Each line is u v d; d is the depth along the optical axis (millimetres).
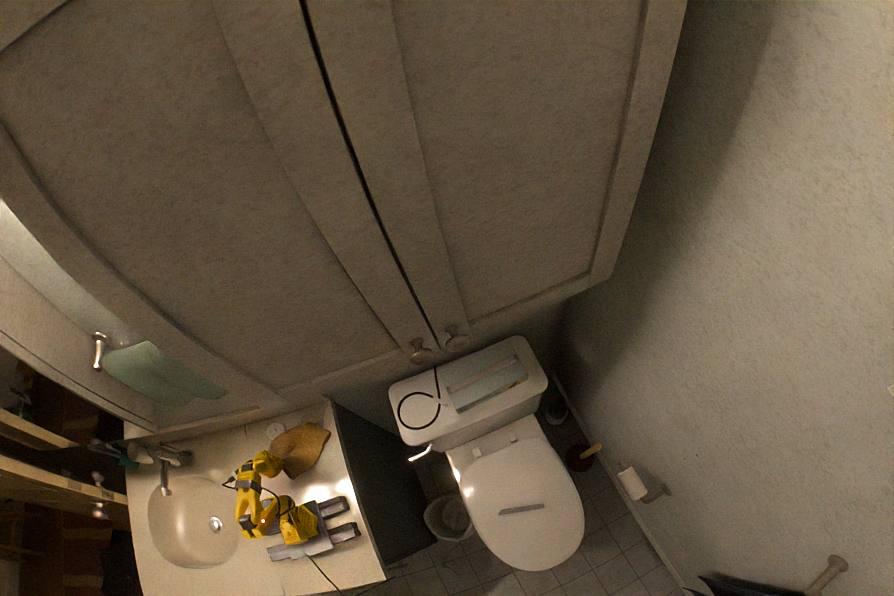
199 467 648
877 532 244
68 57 104
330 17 187
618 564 1095
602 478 1388
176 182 196
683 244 557
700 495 698
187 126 181
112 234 180
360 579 546
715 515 650
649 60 333
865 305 288
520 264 478
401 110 252
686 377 646
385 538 720
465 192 347
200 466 651
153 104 159
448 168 318
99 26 111
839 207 301
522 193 387
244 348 335
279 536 579
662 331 686
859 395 299
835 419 334
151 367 405
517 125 323
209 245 240
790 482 415
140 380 408
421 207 322
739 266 455
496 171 348
